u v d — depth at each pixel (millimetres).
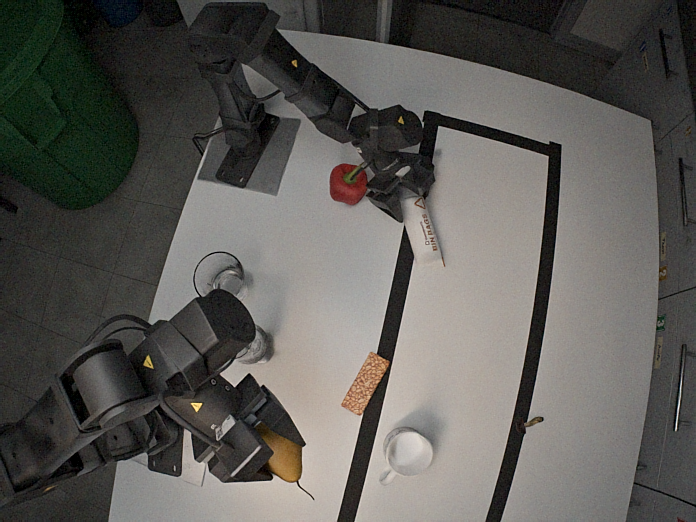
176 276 888
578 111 989
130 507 758
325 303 871
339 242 903
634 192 931
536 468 778
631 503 826
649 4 1553
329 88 672
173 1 1895
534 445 790
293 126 962
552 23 1944
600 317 855
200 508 763
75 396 354
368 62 1022
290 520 759
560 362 833
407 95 995
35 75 1015
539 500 759
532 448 789
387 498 771
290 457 489
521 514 753
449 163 947
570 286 873
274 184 926
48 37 1004
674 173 1012
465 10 2032
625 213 916
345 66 1020
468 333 852
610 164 950
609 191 931
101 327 477
